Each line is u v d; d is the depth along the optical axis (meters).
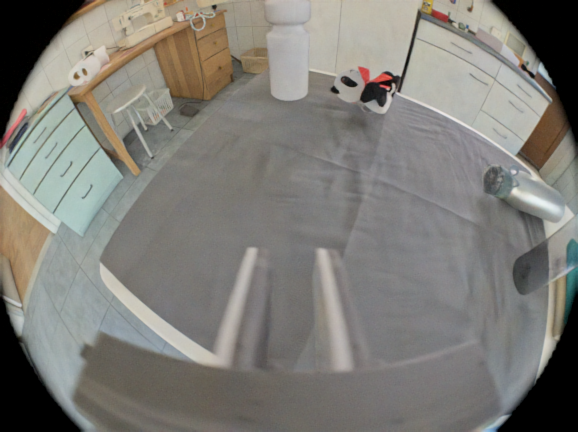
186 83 1.578
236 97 0.396
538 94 0.573
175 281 0.231
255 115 0.367
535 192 0.209
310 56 1.315
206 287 0.228
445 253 0.239
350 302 0.065
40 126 0.526
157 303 0.217
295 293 0.225
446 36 0.775
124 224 0.264
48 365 0.576
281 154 0.318
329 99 0.392
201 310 0.216
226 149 0.327
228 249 0.250
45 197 0.702
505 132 1.002
